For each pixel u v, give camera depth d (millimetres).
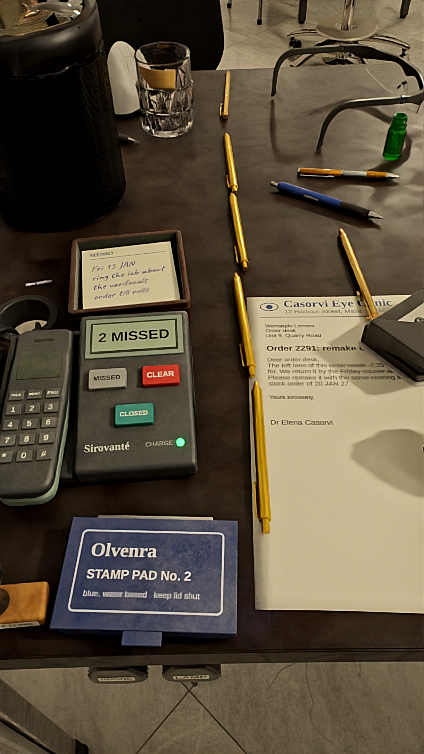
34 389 443
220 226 636
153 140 761
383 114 786
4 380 468
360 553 391
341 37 2431
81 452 424
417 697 1003
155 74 702
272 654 358
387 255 596
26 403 434
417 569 384
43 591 365
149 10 1295
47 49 505
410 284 566
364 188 675
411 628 361
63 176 588
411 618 365
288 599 373
